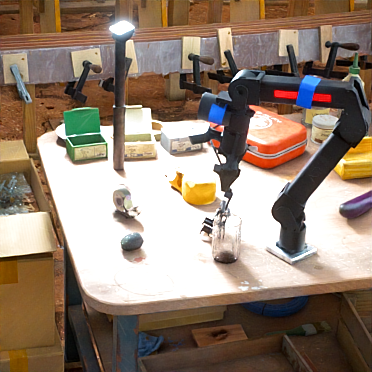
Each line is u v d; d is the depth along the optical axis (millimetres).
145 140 2763
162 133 2767
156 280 2162
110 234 2332
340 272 2228
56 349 2726
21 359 2688
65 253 2929
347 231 2398
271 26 3989
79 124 2715
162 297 2104
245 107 2138
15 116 4774
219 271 2207
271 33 3953
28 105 4250
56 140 2788
